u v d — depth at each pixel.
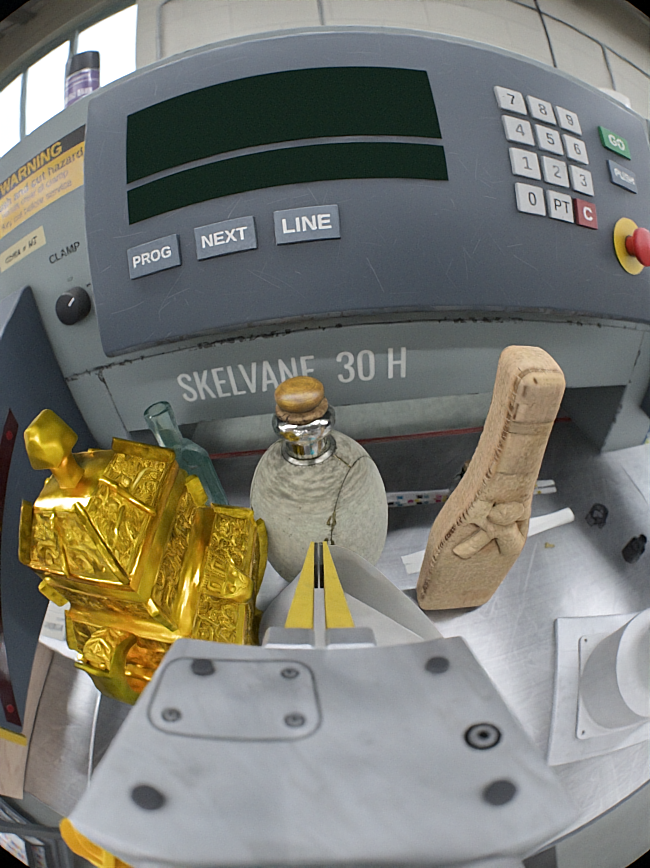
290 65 0.142
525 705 0.220
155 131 0.161
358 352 0.359
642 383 0.388
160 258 0.209
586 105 0.130
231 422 0.666
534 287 0.226
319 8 0.482
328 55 0.138
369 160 0.185
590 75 0.485
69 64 0.133
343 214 0.206
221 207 0.199
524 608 0.312
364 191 0.198
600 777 0.108
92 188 0.176
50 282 0.268
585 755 0.139
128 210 0.190
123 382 0.362
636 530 0.345
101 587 0.132
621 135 0.136
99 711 0.229
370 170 0.189
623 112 0.118
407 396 0.396
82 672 0.267
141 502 0.156
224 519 0.236
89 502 0.132
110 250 0.204
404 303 0.235
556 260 0.214
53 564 0.129
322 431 0.257
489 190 0.192
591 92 0.118
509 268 0.220
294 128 0.172
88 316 0.304
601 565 0.324
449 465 0.515
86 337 0.319
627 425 0.444
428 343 0.354
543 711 0.207
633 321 0.234
